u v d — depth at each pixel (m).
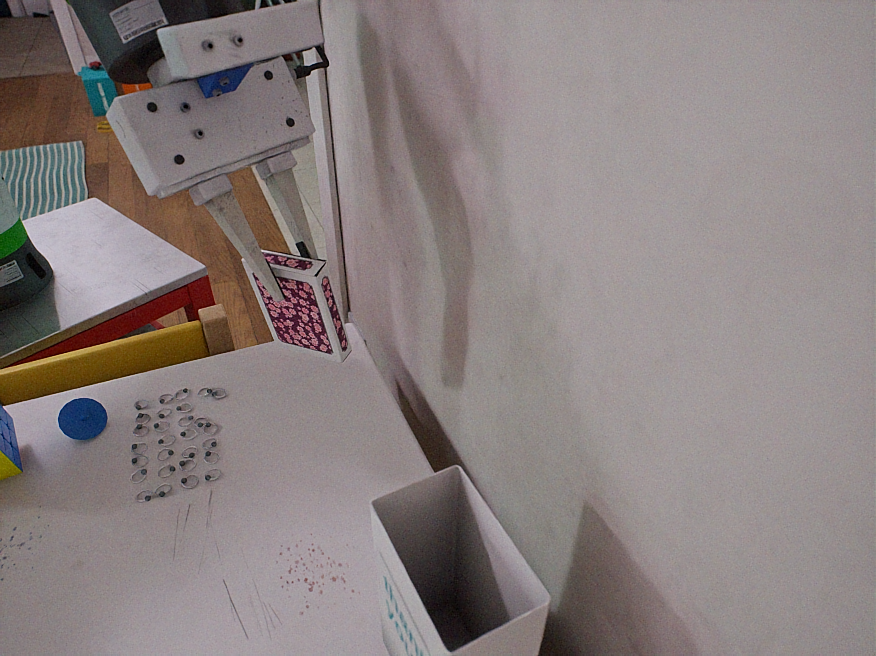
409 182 0.511
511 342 0.399
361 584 0.443
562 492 0.382
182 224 1.946
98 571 0.450
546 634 0.464
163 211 2.019
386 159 0.554
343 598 0.434
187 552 0.463
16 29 4.247
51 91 3.085
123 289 0.863
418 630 0.297
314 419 0.575
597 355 0.309
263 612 0.426
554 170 0.305
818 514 0.206
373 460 0.536
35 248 0.874
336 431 0.563
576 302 0.315
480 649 0.270
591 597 0.379
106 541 0.470
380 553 0.332
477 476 0.527
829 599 0.210
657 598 0.310
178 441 0.552
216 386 0.611
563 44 0.275
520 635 0.283
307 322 0.472
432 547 0.377
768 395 0.214
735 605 0.256
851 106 0.165
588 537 0.364
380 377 0.624
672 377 0.259
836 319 0.183
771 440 0.217
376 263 0.675
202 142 0.399
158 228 1.924
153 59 0.384
